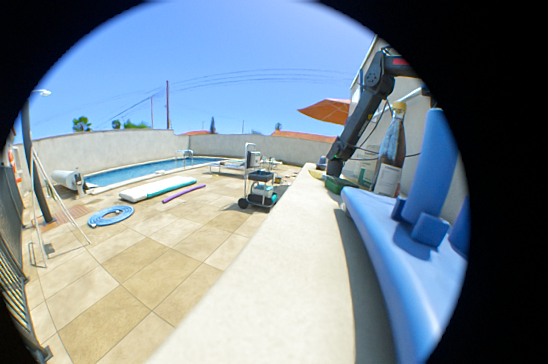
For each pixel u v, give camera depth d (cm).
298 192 34.0
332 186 37.2
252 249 14.9
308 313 8.8
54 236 153.1
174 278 120.5
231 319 8.6
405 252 7.1
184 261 139.6
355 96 148.3
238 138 1061.3
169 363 6.0
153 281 115.3
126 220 204.6
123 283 109.0
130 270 122.7
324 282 11.1
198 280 120.7
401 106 17.1
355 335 7.0
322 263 13.1
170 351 6.6
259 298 10.0
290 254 14.3
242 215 232.2
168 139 1046.4
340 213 24.3
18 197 196.1
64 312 73.9
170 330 81.8
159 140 981.2
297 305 9.4
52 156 452.2
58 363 44.1
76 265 116.7
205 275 126.0
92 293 94.6
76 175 269.0
